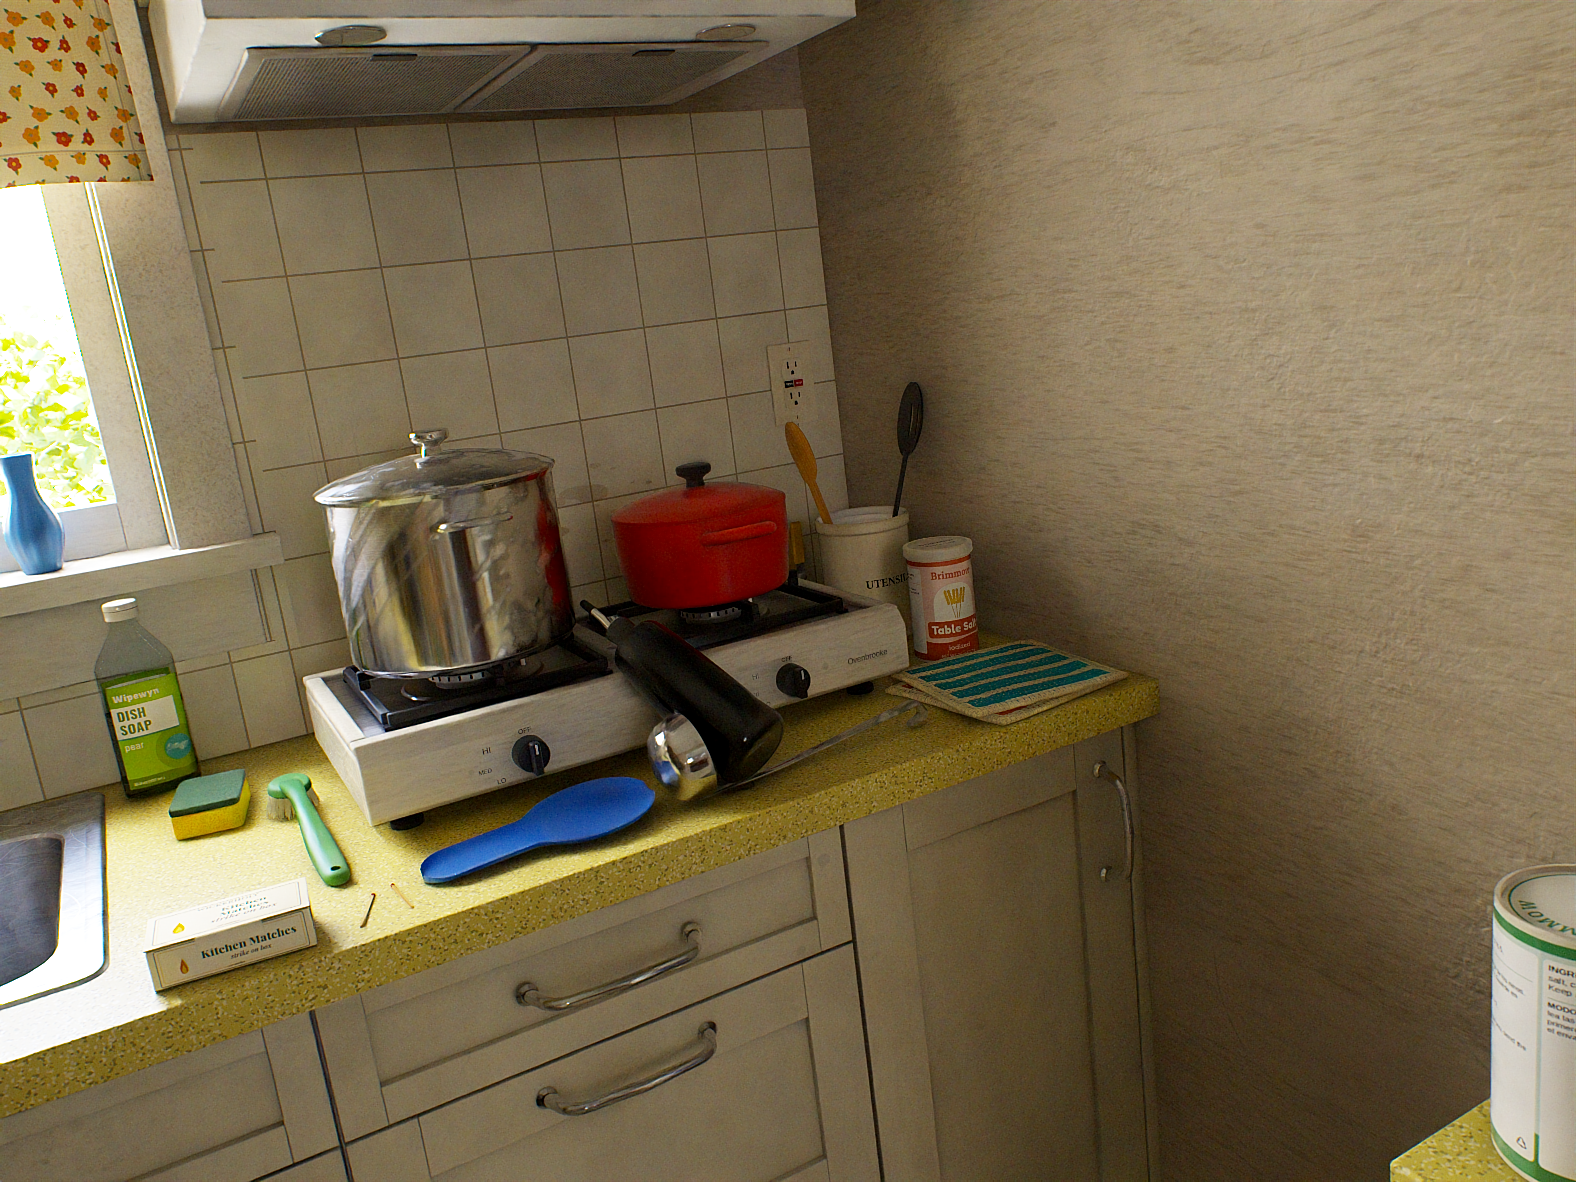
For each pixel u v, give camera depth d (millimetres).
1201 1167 1471
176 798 1258
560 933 1098
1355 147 1022
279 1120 1009
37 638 1360
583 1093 1132
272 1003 945
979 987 1359
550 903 1045
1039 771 1346
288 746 1488
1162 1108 1511
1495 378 961
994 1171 1410
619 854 1078
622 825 1108
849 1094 1282
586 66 1285
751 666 1308
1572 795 978
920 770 1216
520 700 1213
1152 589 1337
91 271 1408
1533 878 638
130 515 1462
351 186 1458
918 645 1517
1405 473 1045
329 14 1005
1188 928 1401
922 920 1306
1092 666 1376
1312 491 1131
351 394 1491
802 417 1788
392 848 1150
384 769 1136
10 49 1215
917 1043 1317
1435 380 1004
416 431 1273
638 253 1639
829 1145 1279
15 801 1381
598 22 1129
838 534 1590
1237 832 1303
